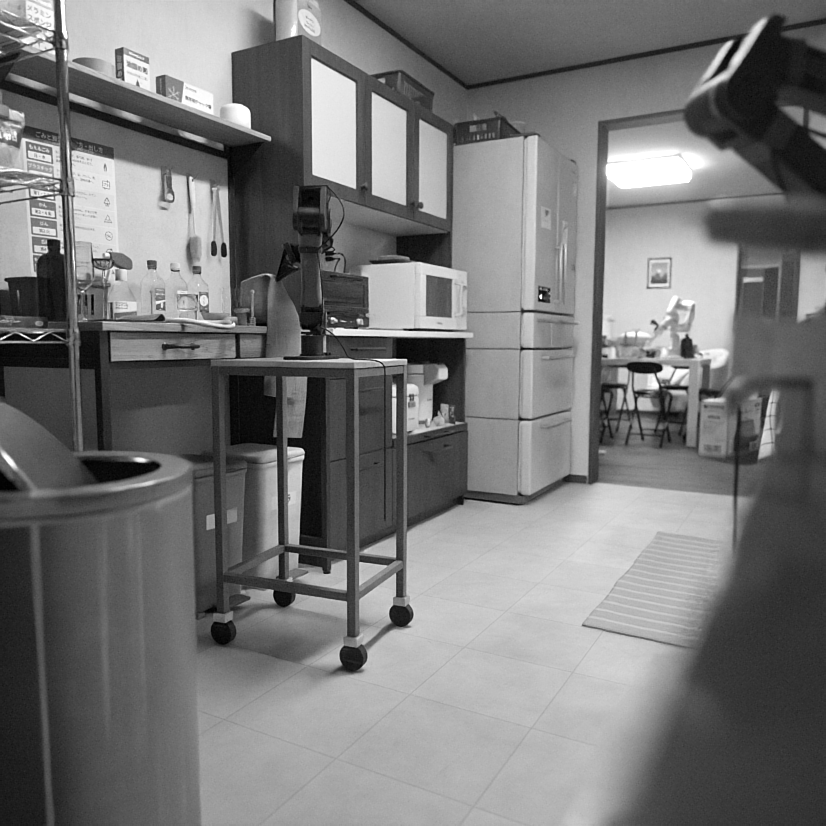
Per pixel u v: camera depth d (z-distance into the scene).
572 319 4.084
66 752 0.903
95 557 0.901
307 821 1.250
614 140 5.573
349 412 1.755
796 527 0.252
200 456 2.346
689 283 7.983
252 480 2.362
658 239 8.102
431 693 1.707
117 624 0.927
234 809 1.282
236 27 2.673
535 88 4.189
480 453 3.726
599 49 3.843
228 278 2.673
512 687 1.738
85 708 0.909
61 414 2.132
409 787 1.347
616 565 2.692
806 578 0.198
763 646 0.153
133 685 0.949
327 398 2.518
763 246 0.376
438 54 3.918
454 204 3.676
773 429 2.651
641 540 3.034
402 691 1.716
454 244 3.695
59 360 1.789
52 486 0.963
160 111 2.228
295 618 2.166
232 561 2.258
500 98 4.298
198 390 2.603
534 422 3.615
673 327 6.002
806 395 0.459
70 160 1.626
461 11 3.407
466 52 3.889
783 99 0.865
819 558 0.216
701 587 2.441
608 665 1.858
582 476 4.244
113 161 2.216
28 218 1.988
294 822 1.248
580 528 3.225
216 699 1.674
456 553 2.837
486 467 3.716
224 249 2.610
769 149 0.820
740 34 3.642
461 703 1.660
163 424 2.470
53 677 0.888
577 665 1.858
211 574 2.182
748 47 0.790
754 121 0.820
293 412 2.280
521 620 2.157
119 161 2.234
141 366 1.818
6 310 1.948
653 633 2.046
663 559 2.754
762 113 0.821
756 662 0.146
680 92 3.811
